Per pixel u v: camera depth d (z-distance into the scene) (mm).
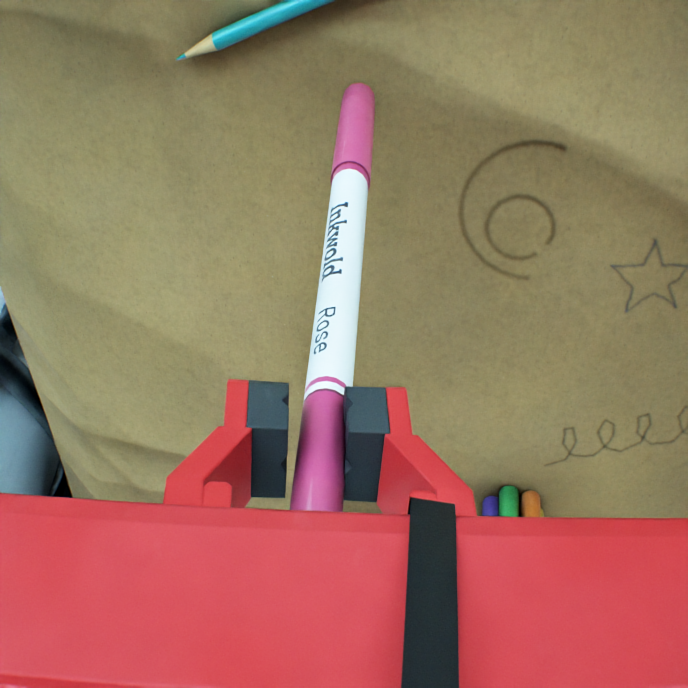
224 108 406
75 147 429
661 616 162
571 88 377
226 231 449
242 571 164
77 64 400
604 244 424
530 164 403
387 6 366
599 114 383
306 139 411
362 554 169
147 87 404
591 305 447
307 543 170
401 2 364
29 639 149
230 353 500
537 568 169
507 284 446
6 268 504
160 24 384
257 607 158
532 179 408
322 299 255
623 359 466
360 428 209
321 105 399
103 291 484
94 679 144
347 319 249
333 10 371
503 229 427
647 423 492
